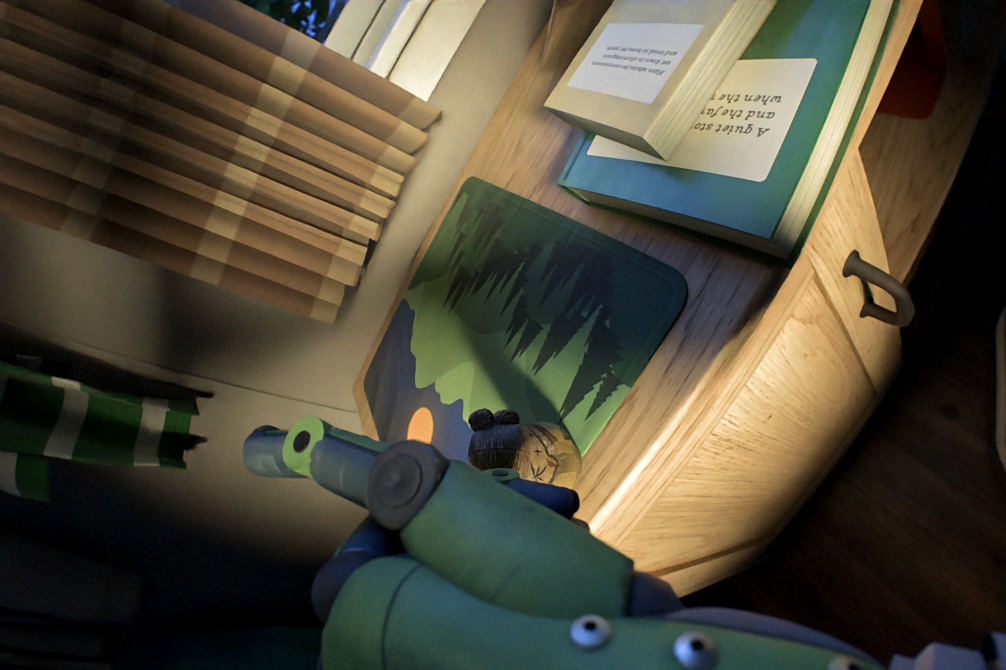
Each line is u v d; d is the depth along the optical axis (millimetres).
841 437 525
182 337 439
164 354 436
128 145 275
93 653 396
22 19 186
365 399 509
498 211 386
